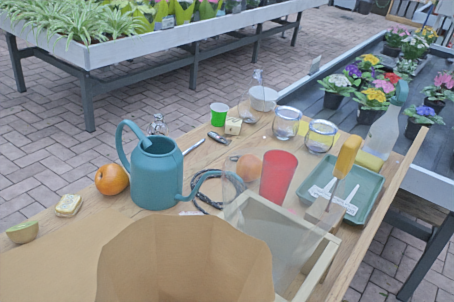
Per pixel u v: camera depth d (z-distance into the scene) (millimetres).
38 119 2698
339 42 5474
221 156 1072
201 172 985
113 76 3464
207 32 2886
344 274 622
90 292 649
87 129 2631
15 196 2038
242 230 813
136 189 831
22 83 2946
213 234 513
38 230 731
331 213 822
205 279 542
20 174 2189
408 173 1338
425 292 1874
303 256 740
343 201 963
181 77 3670
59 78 3279
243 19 3238
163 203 844
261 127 1248
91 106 2542
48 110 2816
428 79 2375
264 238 783
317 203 844
